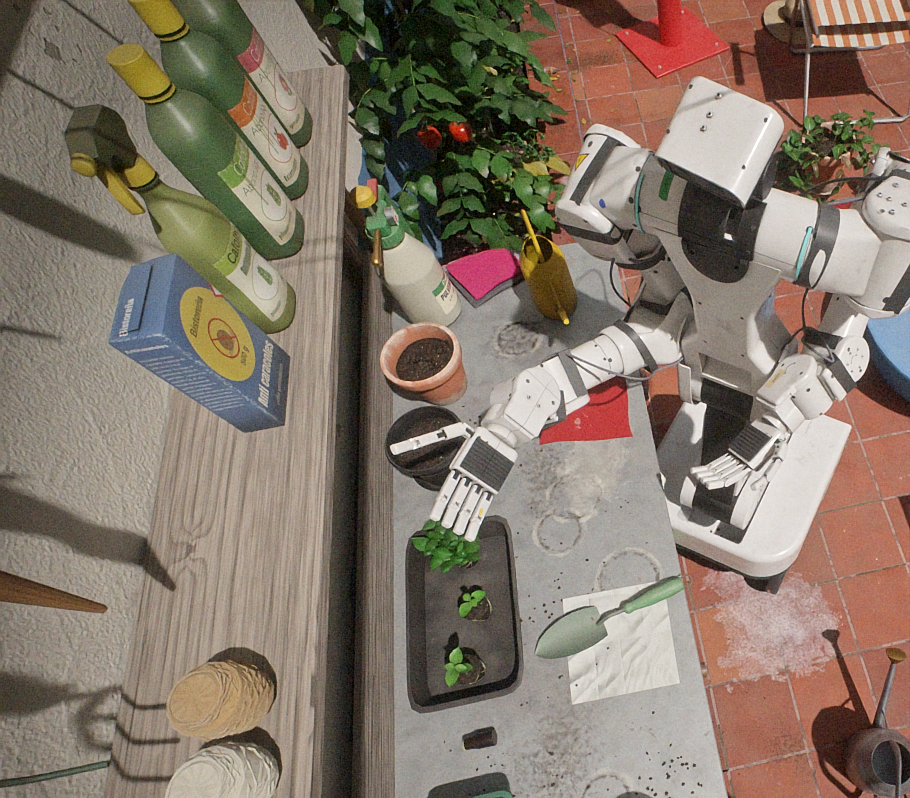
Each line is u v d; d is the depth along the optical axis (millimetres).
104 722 569
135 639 606
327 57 1399
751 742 1731
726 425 1252
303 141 897
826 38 2579
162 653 600
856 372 992
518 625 1001
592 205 806
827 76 2960
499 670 1017
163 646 603
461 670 912
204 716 514
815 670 1810
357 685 916
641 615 1054
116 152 556
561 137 2125
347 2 1205
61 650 544
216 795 489
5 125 595
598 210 809
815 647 1838
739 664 1820
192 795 488
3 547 515
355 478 1122
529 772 956
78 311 632
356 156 1447
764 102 2884
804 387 960
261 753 531
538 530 1123
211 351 610
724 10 3194
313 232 832
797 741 1731
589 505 1143
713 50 3032
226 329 639
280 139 815
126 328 551
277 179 824
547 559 1100
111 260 686
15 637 510
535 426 908
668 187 743
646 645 1033
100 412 632
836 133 2474
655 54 3024
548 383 932
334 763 893
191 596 623
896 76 2954
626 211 781
